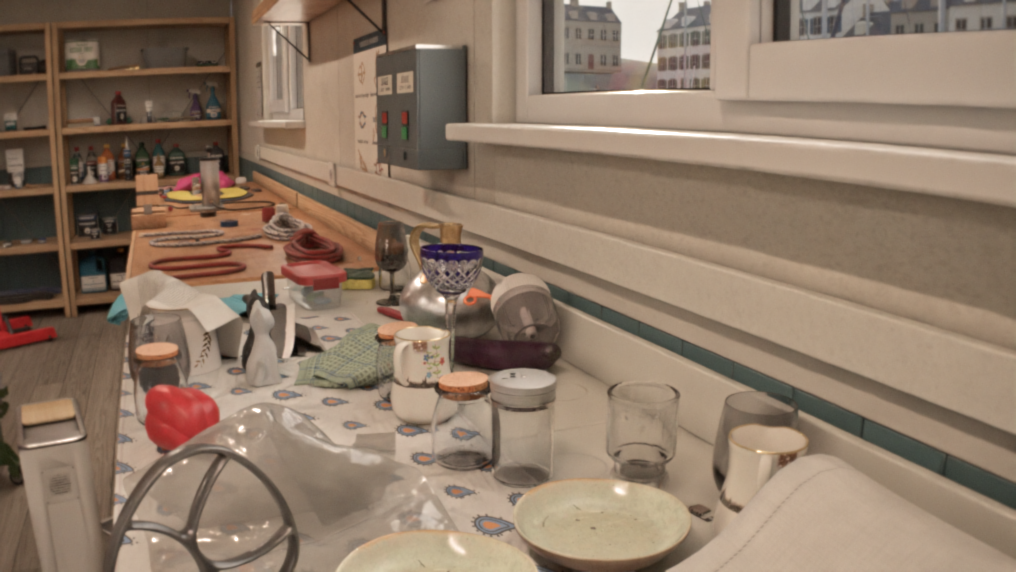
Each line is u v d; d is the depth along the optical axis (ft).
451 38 5.448
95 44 16.917
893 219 2.273
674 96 3.442
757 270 2.871
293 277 5.108
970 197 1.727
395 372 3.127
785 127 2.838
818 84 2.567
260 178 14.416
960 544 1.493
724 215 3.014
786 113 2.825
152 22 16.814
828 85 2.526
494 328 4.679
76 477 6.299
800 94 2.651
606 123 3.983
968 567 1.413
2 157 17.502
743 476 2.136
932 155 1.818
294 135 11.472
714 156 2.596
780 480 1.806
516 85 4.888
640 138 2.984
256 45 14.794
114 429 11.108
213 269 6.668
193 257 7.107
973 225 2.014
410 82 5.217
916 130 2.302
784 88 2.719
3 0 16.764
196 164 19.271
